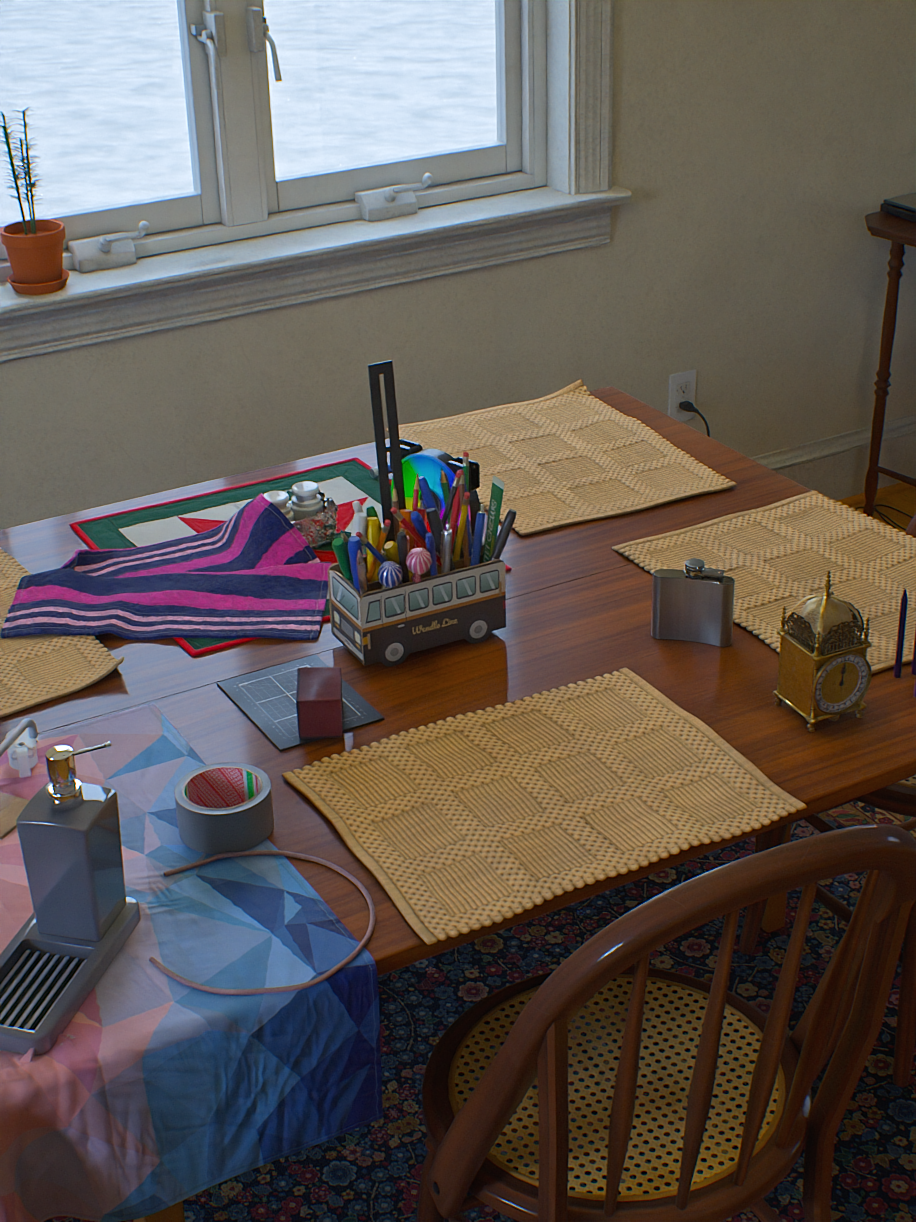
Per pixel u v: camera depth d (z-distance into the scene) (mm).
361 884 1868
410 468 2529
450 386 3770
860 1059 1883
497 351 3794
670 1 3674
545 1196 1793
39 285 3217
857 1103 2630
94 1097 1653
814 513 2629
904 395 4424
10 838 1963
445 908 1829
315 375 3604
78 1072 1640
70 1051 1657
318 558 2541
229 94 3377
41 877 1746
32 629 2354
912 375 4412
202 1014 1698
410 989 2878
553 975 1615
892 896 1757
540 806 1987
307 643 2331
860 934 1738
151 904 1853
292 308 3522
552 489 2724
